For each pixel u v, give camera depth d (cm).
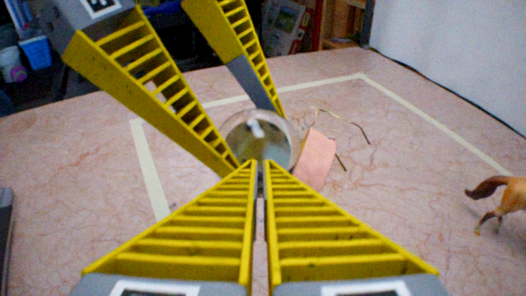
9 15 303.5
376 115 72.6
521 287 34.9
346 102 77.4
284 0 314.8
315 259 7.2
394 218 47.0
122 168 55.7
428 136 66.0
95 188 51.2
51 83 295.3
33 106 254.8
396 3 96.2
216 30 19.8
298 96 79.3
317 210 10.2
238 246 7.9
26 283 35.2
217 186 12.7
